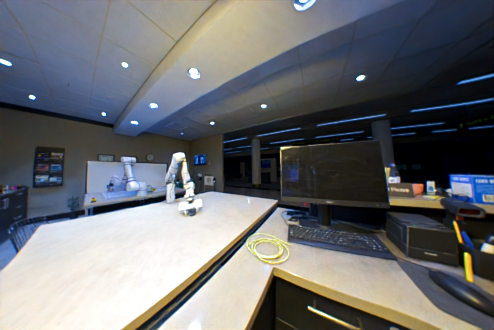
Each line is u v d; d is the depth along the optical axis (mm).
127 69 1634
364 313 303
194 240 625
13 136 2088
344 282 355
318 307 373
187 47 1165
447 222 436
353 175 617
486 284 292
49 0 788
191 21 1103
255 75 1874
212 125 4062
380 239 564
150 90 1766
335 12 812
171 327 250
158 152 4902
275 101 2630
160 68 1554
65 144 2796
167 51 1417
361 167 606
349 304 310
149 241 602
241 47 1153
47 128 2518
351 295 311
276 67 1710
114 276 375
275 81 2006
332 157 677
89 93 2065
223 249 562
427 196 587
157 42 1291
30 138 2289
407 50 1253
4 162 1996
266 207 1182
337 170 655
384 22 1008
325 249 530
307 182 714
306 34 1006
